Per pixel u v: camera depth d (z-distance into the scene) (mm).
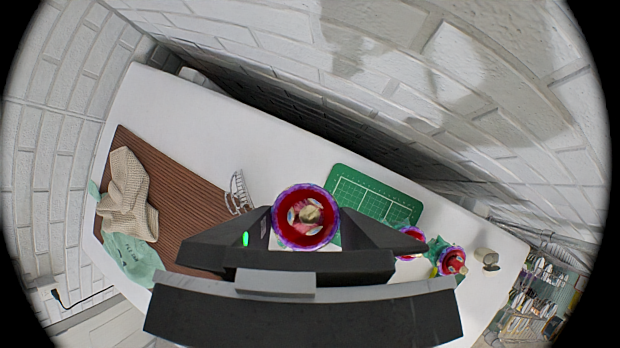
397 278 384
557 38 68
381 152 844
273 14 253
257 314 56
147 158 452
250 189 424
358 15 192
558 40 68
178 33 457
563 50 70
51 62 271
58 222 428
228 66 607
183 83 454
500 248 357
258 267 64
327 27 239
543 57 94
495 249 359
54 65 284
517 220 636
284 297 61
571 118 114
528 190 336
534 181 284
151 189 448
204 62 671
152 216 434
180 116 449
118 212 444
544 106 135
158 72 467
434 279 63
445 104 270
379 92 352
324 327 54
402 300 58
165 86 459
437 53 185
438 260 274
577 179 163
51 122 339
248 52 433
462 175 559
